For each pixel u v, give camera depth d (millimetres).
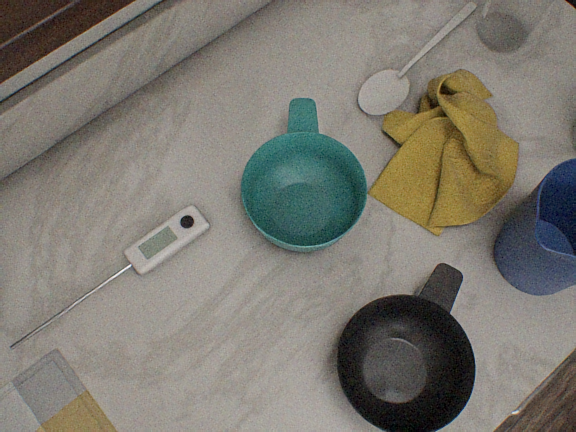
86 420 569
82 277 618
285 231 636
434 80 655
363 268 630
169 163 666
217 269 625
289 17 739
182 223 624
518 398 588
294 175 654
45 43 330
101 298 611
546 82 716
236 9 707
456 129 647
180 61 710
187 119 685
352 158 611
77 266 622
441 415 547
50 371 584
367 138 683
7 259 622
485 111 638
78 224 638
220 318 607
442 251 639
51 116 628
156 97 694
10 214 640
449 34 737
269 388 585
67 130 663
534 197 530
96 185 654
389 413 567
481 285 627
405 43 730
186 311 609
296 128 621
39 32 321
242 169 665
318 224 640
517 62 725
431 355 590
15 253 625
